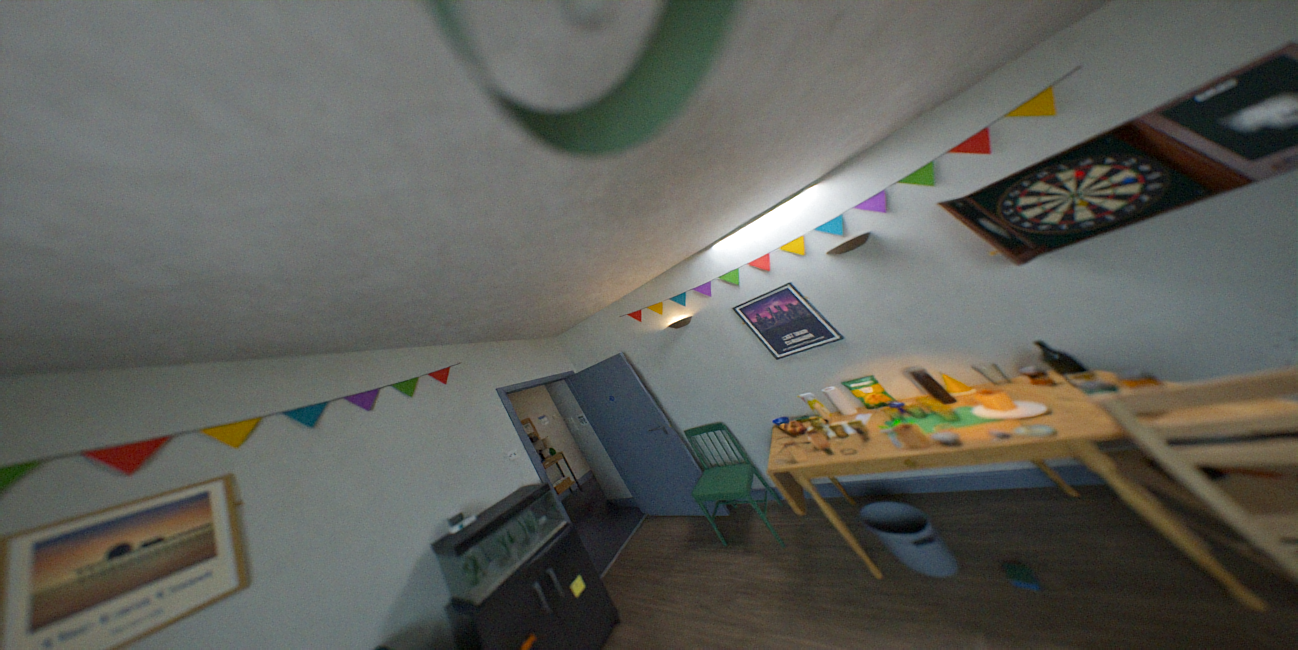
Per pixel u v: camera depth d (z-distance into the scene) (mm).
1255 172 1017
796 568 1475
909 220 1596
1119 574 977
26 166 530
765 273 2029
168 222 705
